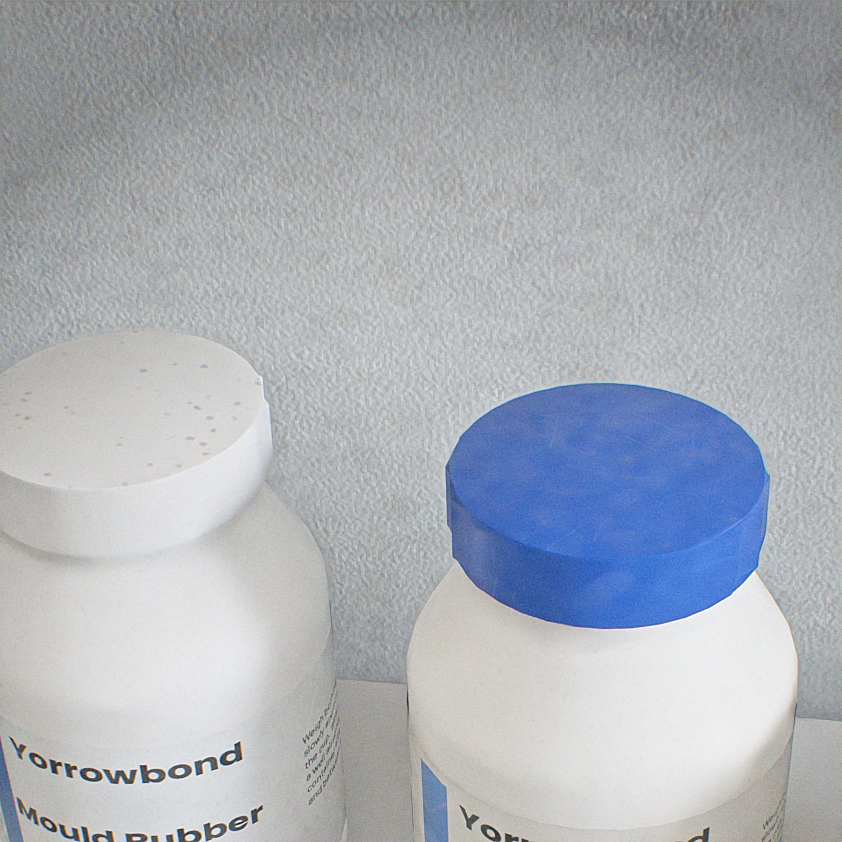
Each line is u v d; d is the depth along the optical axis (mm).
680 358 484
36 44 454
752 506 376
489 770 394
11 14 449
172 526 394
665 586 371
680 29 429
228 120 460
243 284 489
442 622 404
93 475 387
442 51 441
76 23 449
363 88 450
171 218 479
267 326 496
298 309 491
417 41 441
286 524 429
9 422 403
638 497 378
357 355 497
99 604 403
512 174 459
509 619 387
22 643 410
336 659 563
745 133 443
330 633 442
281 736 430
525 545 368
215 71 452
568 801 390
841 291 465
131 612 403
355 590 546
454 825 412
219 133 463
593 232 466
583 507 376
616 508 376
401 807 501
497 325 486
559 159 455
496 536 373
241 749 423
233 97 456
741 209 456
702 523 372
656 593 371
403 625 551
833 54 427
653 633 380
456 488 382
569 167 456
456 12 435
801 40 427
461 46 440
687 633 384
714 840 404
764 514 390
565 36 435
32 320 504
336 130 458
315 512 531
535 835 398
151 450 393
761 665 397
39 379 415
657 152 450
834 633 530
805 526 510
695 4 425
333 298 488
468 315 485
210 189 473
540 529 371
